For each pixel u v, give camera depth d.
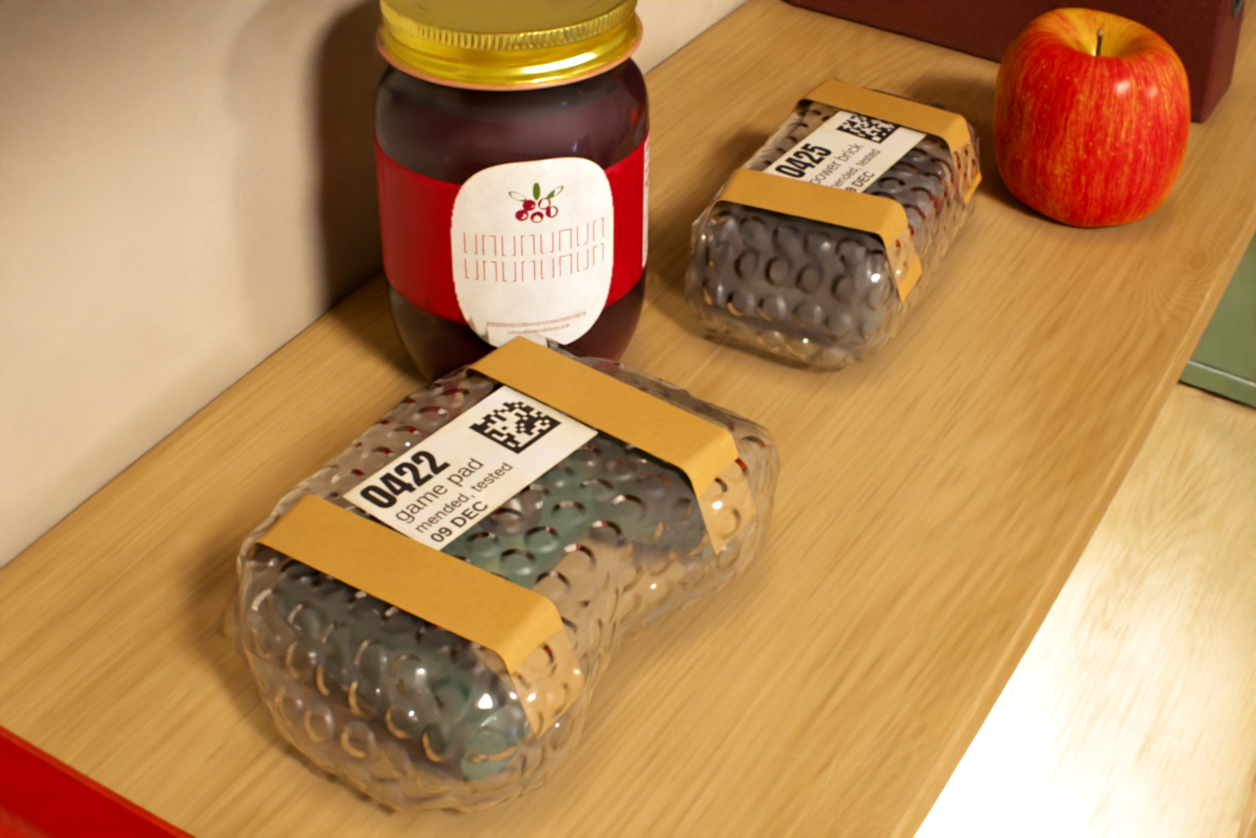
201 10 0.474
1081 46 0.615
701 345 0.561
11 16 0.410
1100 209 0.609
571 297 0.500
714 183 0.645
